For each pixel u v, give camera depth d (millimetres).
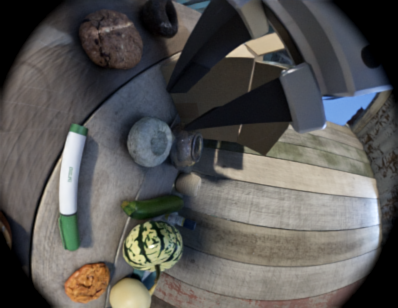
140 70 120
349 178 250
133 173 154
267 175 396
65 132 56
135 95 127
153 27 83
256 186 385
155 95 167
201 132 311
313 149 391
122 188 134
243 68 125
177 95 210
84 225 75
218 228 338
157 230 136
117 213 125
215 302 186
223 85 163
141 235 122
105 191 107
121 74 95
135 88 123
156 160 147
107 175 109
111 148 111
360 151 266
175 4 106
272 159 425
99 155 96
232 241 303
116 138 115
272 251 249
